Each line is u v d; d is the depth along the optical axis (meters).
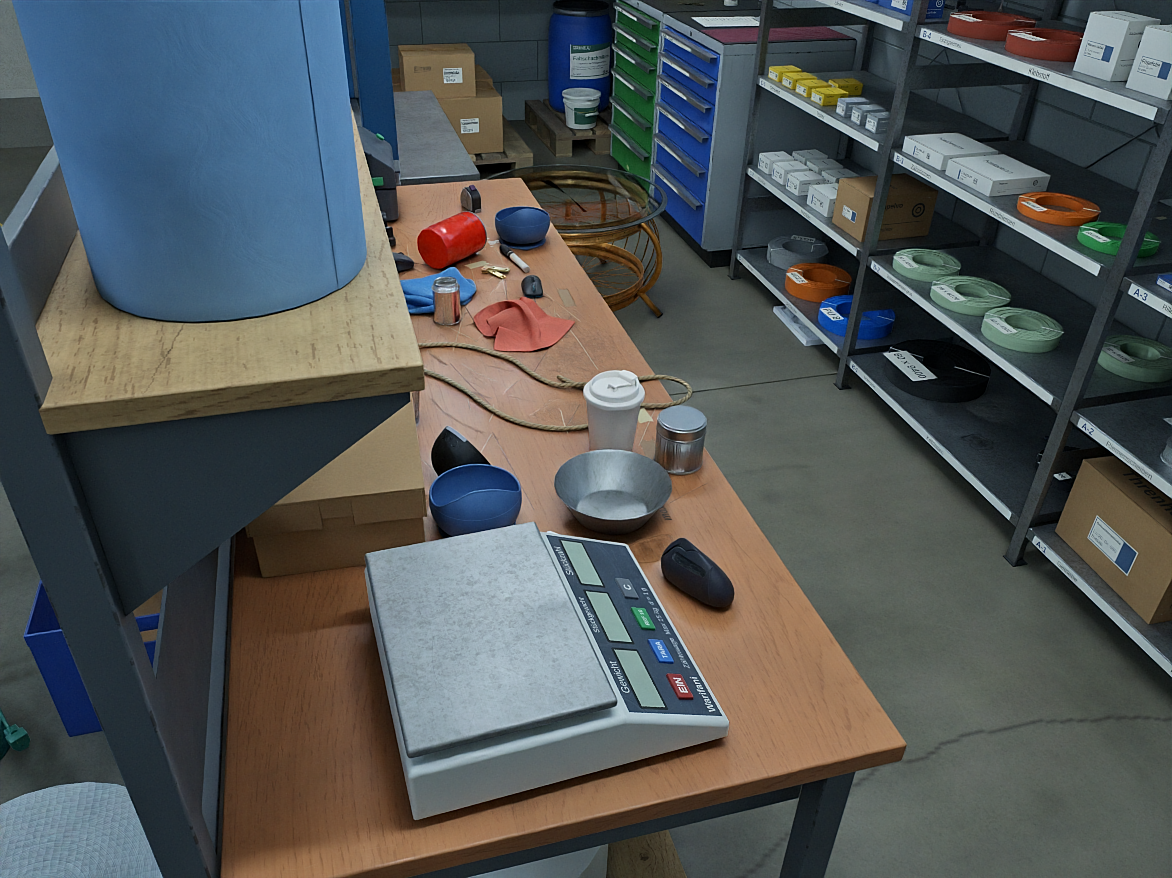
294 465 0.678
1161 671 2.309
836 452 3.080
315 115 0.658
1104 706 2.214
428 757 0.911
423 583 1.081
